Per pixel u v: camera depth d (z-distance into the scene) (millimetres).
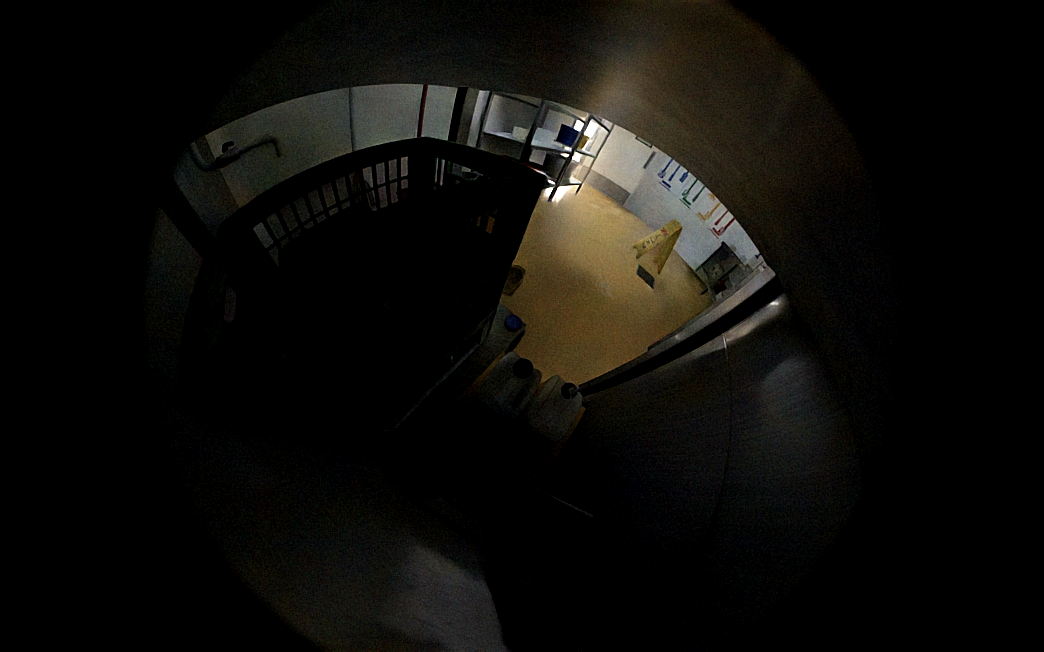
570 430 751
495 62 62
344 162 145
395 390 290
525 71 76
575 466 417
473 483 541
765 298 149
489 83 144
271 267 126
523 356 863
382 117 430
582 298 1165
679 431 233
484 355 578
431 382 436
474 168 236
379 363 189
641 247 1755
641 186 2468
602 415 519
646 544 108
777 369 106
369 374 180
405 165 818
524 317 966
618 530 162
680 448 204
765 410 100
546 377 845
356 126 366
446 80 128
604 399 584
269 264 120
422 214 121
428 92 463
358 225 78
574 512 268
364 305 207
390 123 496
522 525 328
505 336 630
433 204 116
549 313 1026
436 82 138
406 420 415
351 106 239
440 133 792
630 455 296
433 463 537
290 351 133
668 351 352
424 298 242
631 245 1922
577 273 1276
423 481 348
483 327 483
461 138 305
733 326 218
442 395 483
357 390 181
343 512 120
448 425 629
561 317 1038
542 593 94
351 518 123
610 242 1737
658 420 303
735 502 63
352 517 126
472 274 264
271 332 51
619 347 1066
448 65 66
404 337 208
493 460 610
